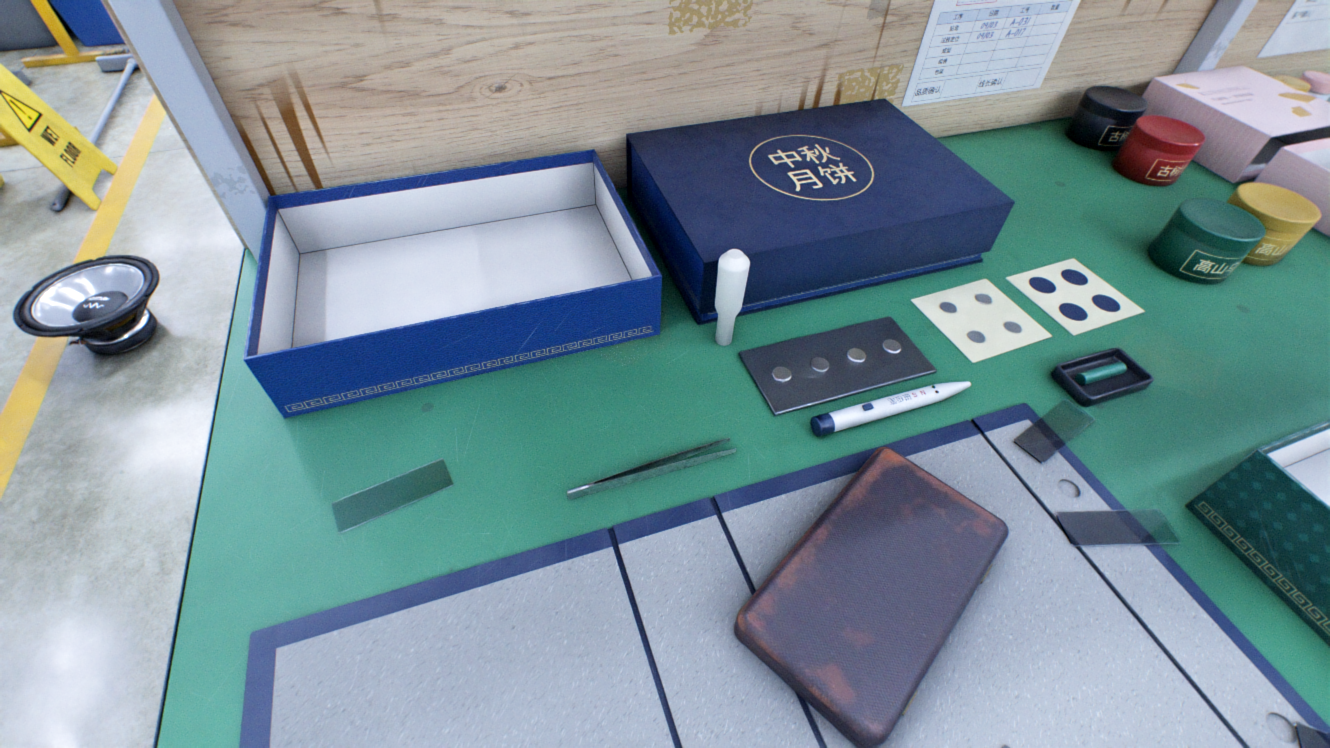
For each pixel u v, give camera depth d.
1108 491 0.434
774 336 0.535
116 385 1.525
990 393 0.498
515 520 0.410
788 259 0.518
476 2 0.514
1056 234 0.653
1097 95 0.768
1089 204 0.695
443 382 0.489
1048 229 0.659
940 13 0.663
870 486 0.406
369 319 0.532
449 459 0.441
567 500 0.421
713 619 0.367
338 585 0.377
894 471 0.415
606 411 0.474
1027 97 0.792
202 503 0.411
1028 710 0.337
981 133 0.804
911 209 0.549
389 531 0.402
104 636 1.123
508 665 0.346
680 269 0.568
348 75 0.521
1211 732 0.332
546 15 0.538
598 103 0.610
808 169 0.590
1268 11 0.825
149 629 1.134
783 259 0.516
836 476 0.437
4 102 1.834
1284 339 0.551
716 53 0.614
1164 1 0.754
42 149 1.902
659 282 0.489
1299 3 0.832
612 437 0.458
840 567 0.368
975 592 0.382
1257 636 0.370
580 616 0.366
